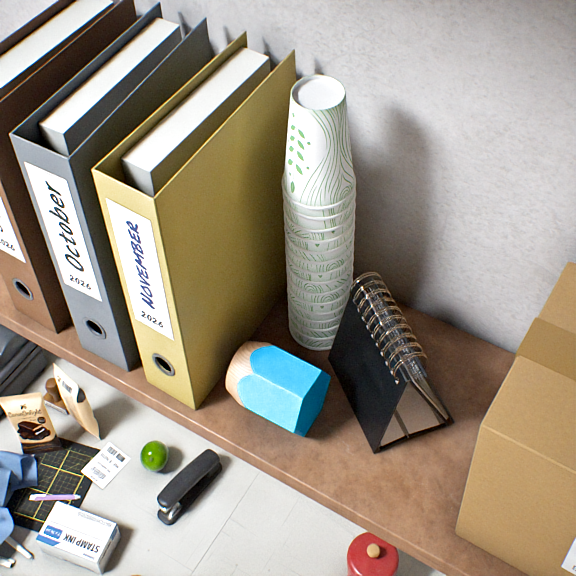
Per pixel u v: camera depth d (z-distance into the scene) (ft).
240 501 5.057
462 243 3.187
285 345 3.463
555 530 2.568
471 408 3.248
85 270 3.021
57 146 2.803
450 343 3.441
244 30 3.084
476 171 2.924
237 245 3.075
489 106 2.721
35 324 3.576
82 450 5.298
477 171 2.922
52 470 5.219
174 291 2.788
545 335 2.617
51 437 5.140
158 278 2.765
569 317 2.659
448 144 2.914
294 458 3.142
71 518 4.837
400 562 4.792
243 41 3.001
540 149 2.722
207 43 3.117
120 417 5.448
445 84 2.758
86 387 5.600
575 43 2.422
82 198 2.735
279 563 4.813
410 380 2.883
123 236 2.720
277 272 3.494
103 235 2.915
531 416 2.443
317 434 3.202
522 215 2.940
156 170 2.637
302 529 4.934
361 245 3.512
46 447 5.237
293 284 3.217
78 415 5.135
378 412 3.072
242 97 2.903
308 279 3.144
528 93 2.612
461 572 2.857
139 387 3.361
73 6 3.192
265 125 2.926
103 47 3.137
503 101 2.680
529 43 2.500
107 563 4.840
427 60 2.735
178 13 3.211
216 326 3.168
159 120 2.759
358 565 4.445
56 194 2.776
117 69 2.939
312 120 2.643
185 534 4.940
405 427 3.173
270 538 4.907
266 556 4.841
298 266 3.122
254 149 2.919
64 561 4.864
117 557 4.868
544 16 2.419
